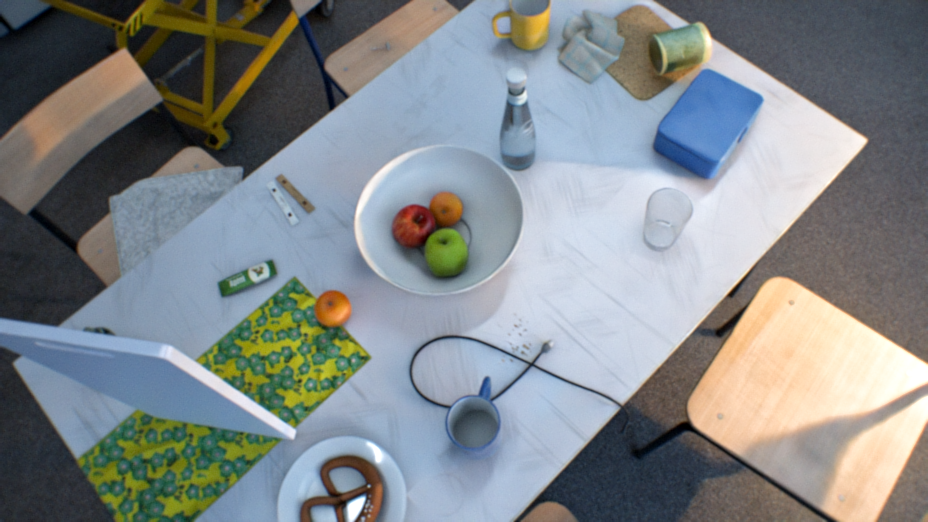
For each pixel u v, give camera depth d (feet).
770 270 6.533
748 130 4.351
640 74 4.572
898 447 4.372
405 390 3.784
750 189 4.172
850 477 4.316
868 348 4.655
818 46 7.617
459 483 3.558
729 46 7.692
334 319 3.842
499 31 4.823
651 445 5.398
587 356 3.800
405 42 6.059
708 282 3.937
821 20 7.771
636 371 3.747
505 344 3.859
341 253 4.165
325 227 4.248
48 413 3.855
